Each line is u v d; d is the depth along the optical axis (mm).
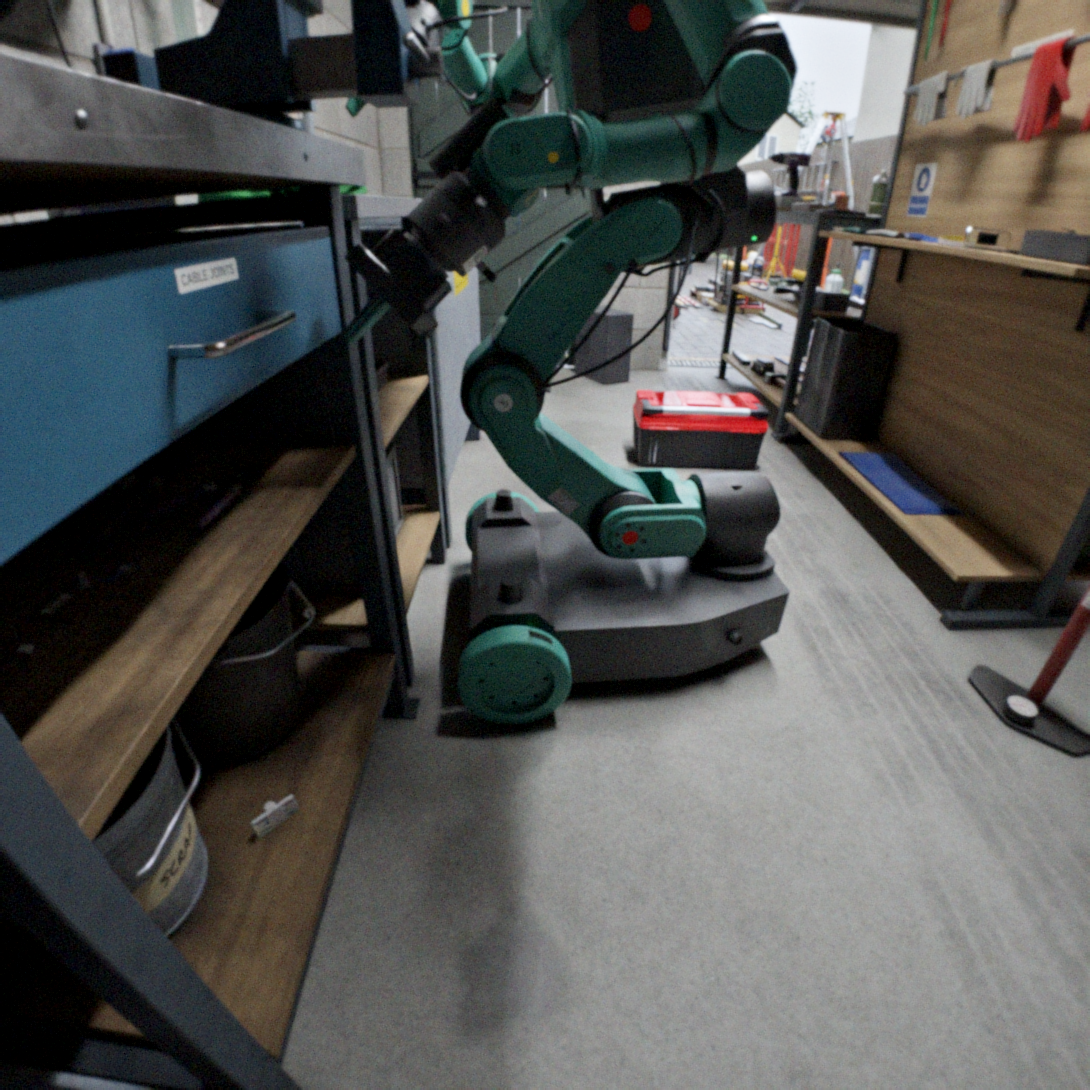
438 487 1411
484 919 752
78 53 865
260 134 407
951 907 741
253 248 478
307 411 770
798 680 1154
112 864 471
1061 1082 548
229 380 452
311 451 771
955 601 1383
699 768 972
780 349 3907
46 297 264
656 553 1115
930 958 684
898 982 662
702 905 767
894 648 1234
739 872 808
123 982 305
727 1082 581
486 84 1071
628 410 2649
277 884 633
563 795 928
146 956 326
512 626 990
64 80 221
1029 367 1292
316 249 618
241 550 550
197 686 673
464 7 852
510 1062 604
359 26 427
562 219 2910
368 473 828
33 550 546
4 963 524
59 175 291
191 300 393
